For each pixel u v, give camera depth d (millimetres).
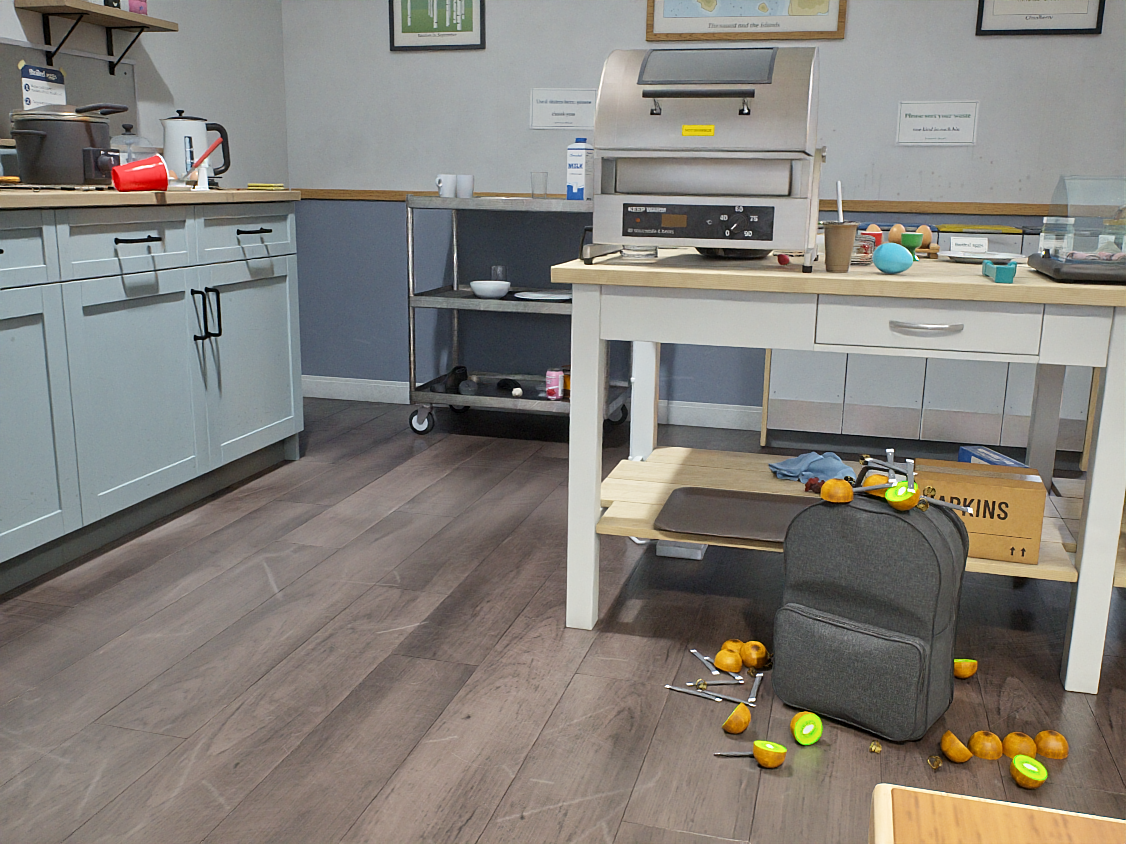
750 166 2065
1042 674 2110
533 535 2883
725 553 2769
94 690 1978
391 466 3547
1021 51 3643
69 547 2623
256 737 1822
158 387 2825
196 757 1757
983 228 3535
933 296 1920
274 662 2104
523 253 4259
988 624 2347
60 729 1838
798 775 1734
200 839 1540
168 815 1597
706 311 2080
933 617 1780
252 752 1775
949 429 3681
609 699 1978
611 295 2123
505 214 4244
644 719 1906
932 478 2067
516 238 4253
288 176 4454
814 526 1883
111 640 2192
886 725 1824
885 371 3697
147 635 2218
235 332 3160
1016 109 3685
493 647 2190
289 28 4316
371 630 2261
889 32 3738
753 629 2300
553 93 4089
